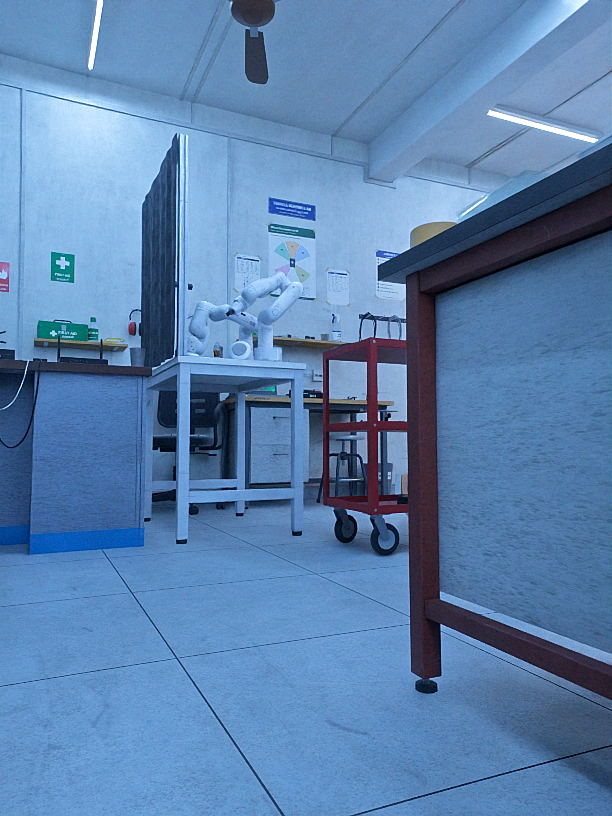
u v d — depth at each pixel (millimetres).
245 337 3453
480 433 999
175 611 1579
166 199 2884
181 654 1258
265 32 3896
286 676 1138
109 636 1379
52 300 4173
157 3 3658
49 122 4237
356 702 1025
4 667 1199
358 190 5233
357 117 4875
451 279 1021
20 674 1161
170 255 2828
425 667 1060
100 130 4373
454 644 1321
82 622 1490
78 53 4120
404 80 4396
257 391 4399
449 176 5646
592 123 5011
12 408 2690
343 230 5150
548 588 864
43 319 4143
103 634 1394
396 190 5395
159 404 4304
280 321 4862
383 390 5223
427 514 1081
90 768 826
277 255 4883
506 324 951
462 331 1047
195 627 1441
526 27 3636
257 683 1105
